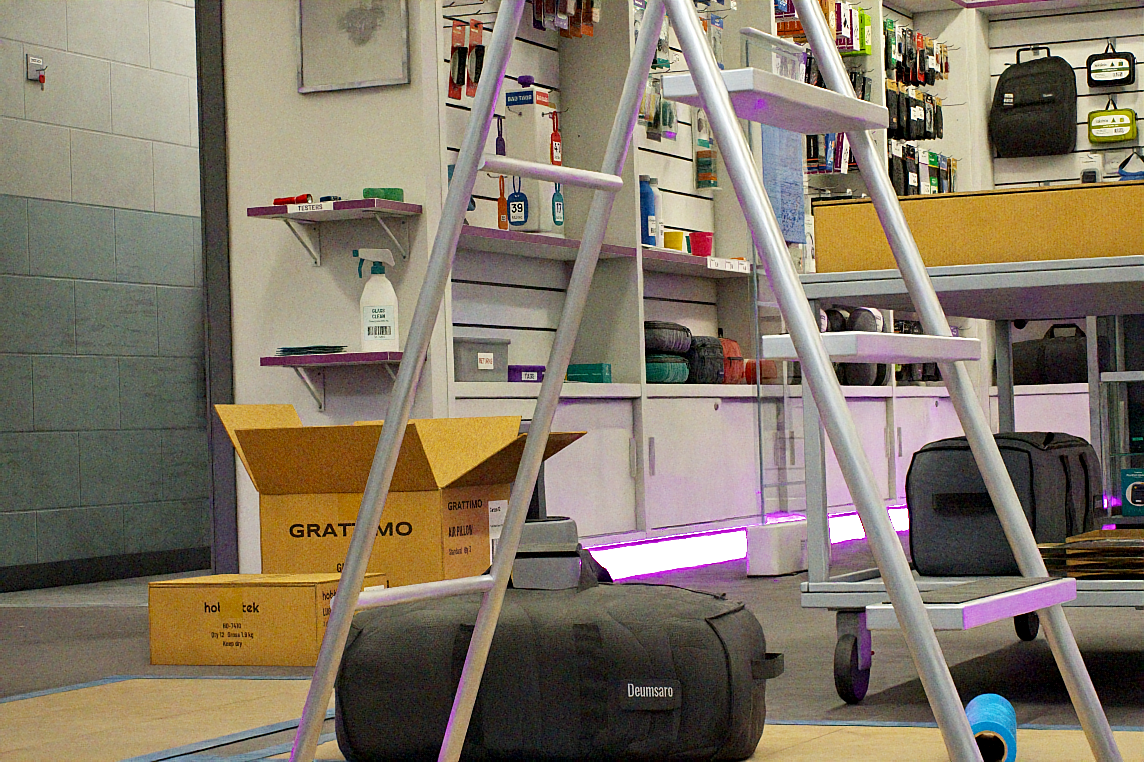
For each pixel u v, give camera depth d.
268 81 6.440
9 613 6.479
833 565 7.438
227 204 6.480
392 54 6.292
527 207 6.943
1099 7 10.935
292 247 6.411
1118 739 3.234
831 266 3.774
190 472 8.374
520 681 3.145
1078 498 4.218
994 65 11.109
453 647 3.157
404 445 4.924
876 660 4.431
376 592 2.622
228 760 3.307
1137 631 4.847
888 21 10.023
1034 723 3.446
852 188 9.813
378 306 6.191
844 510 9.159
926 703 3.733
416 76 6.280
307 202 6.170
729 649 3.110
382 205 6.082
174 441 8.294
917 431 10.051
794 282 2.318
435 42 6.346
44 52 7.726
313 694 2.562
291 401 6.410
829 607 3.748
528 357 7.306
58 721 3.856
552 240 6.941
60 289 7.754
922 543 4.044
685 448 7.792
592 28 7.435
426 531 4.985
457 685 3.154
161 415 8.231
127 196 8.102
